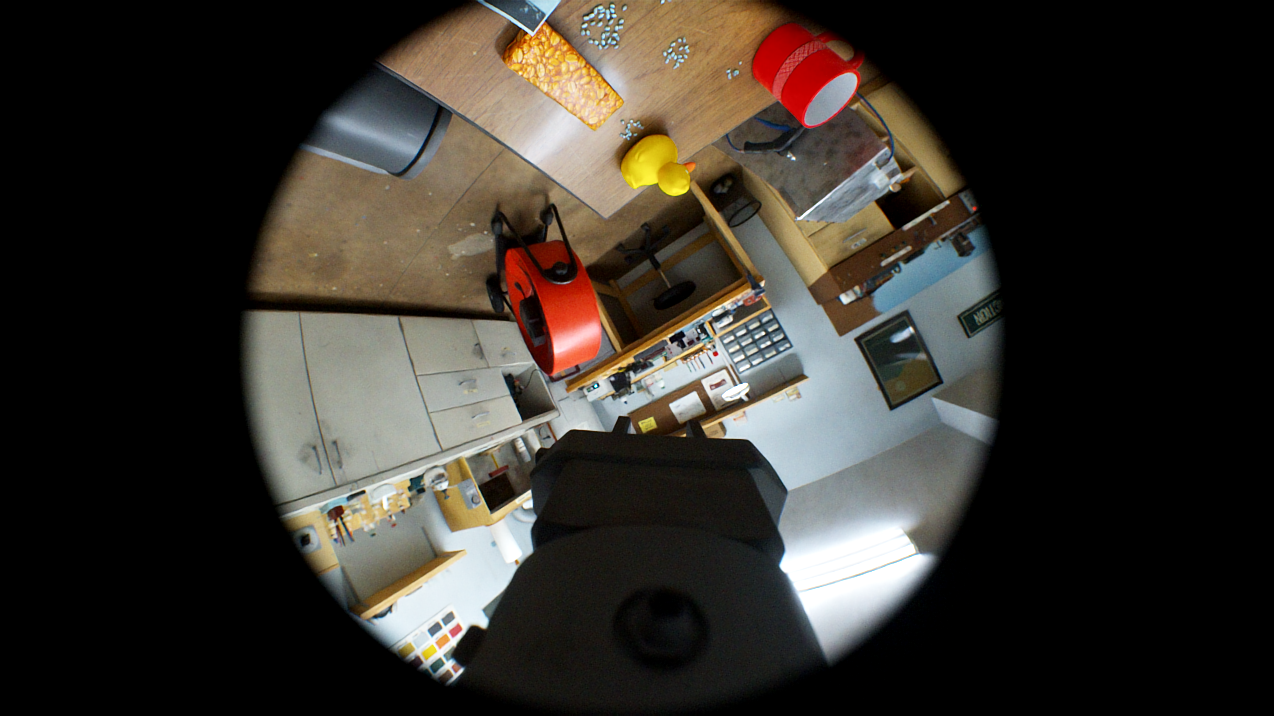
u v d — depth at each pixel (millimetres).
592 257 2030
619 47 200
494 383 1703
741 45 233
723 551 56
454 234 1203
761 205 1890
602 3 159
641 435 141
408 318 1398
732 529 81
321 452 804
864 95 1293
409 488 1316
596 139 293
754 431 2195
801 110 246
